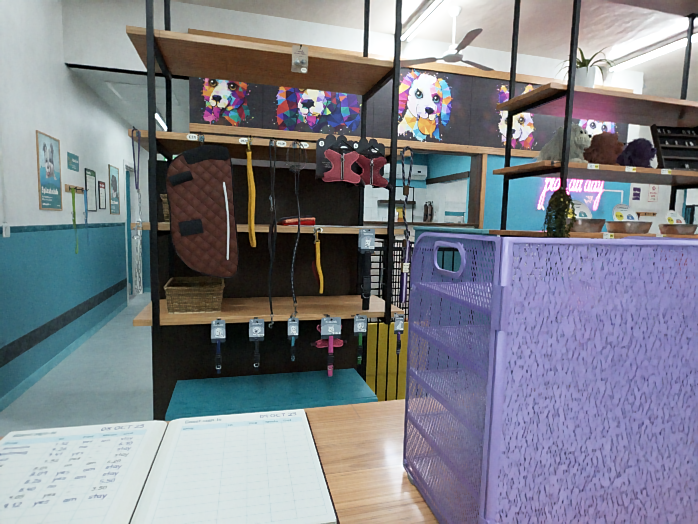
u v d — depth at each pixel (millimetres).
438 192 7974
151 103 1603
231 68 1927
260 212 2270
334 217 2380
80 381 3328
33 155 3258
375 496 579
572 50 2066
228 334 2293
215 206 1672
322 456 673
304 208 2330
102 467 607
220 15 4151
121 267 5845
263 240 2290
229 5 4085
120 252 5794
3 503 527
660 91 6298
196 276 2218
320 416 811
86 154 4445
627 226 2468
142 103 5173
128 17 3948
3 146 2798
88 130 4509
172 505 531
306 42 4391
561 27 4360
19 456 629
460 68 4841
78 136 4214
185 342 2239
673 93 6375
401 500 572
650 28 4331
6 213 2834
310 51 1761
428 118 4825
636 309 454
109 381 3343
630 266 437
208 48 1706
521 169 2289
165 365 2224
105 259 5107
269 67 1902
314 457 647
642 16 4091
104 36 3913
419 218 8494
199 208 1655
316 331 2422
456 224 4999
